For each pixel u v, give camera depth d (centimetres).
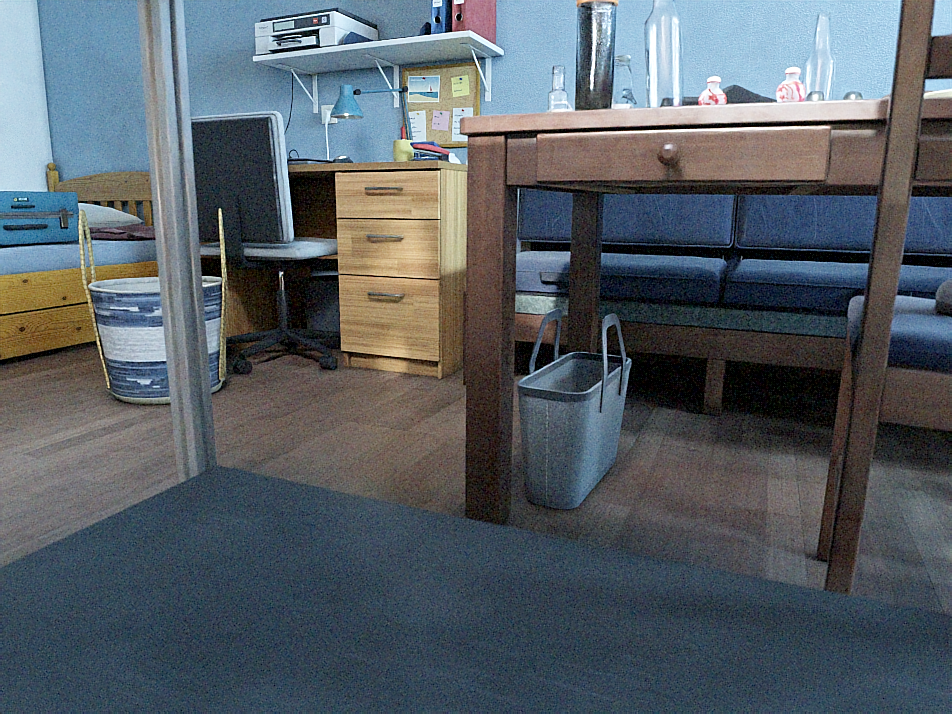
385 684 50.4
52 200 264.0
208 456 91.7
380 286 232.1
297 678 50.9
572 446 126.8
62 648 53.6
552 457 128.9
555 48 248.3
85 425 179.5
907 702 47.9
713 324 185.8
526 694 49.4
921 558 112.3
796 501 135.2
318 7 286.4
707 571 66.4
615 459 155.0
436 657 53.5
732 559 112.7
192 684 49.9
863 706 47.7
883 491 139.7
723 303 194.3
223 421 184.1
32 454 157.9
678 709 47.8
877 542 118.0
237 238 223.3
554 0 244.9
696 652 54.1
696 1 225.2
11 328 244.9
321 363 242.0
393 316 232.3
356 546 71.2
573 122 101.2
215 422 183.2
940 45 59.2
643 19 233.5
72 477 144.8
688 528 123.9
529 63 253.5
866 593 102.1
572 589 63.3
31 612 58.3
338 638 55.8
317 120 297.9
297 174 256.6
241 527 75.1
